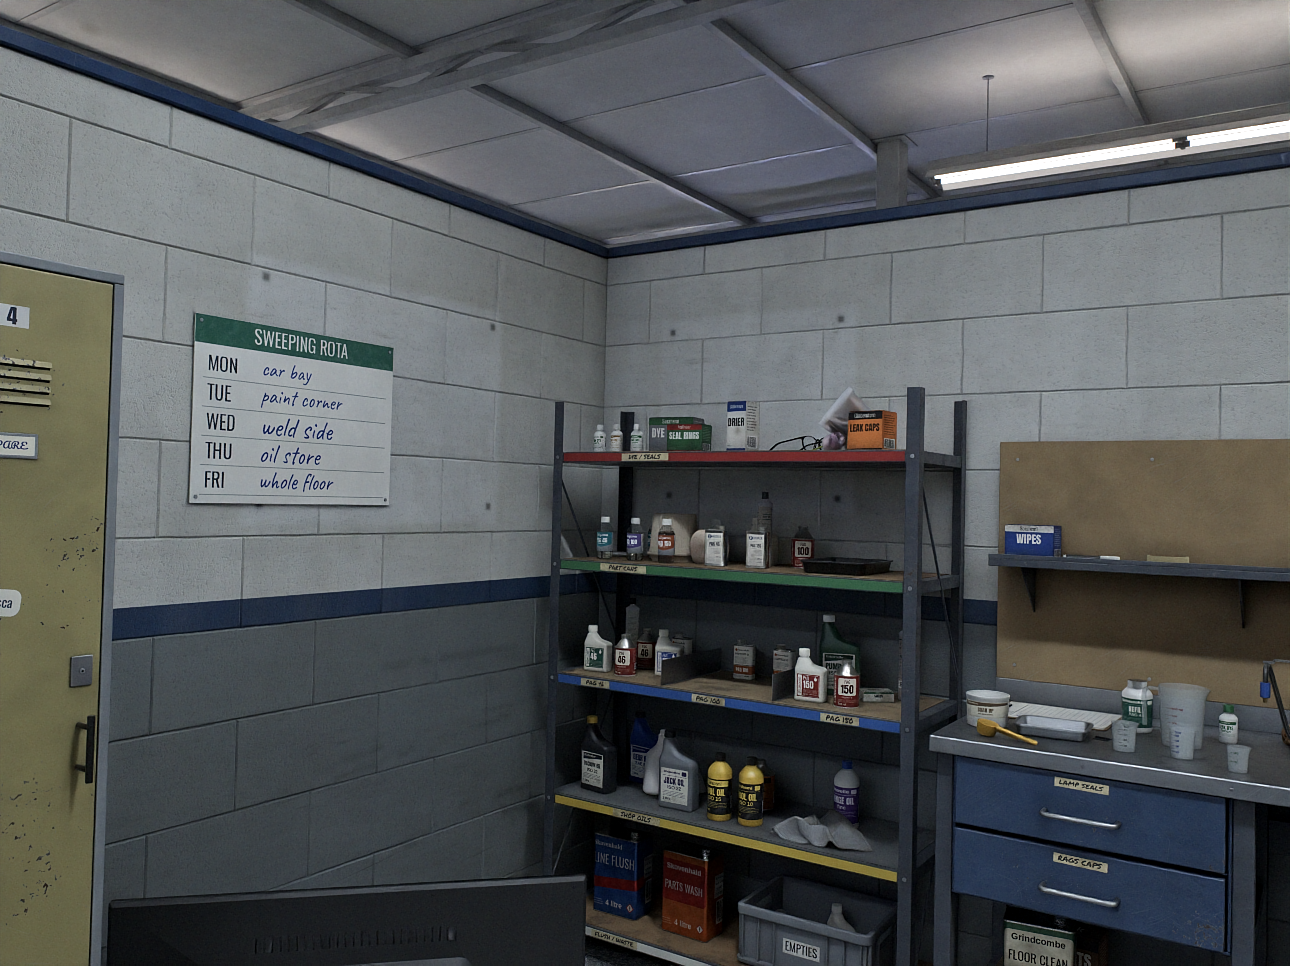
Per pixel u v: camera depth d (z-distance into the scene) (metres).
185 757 2.373
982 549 2.950
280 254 2.575
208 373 2.404
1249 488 2.562
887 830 2.963
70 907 1.714
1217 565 2.446
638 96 5.806
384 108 5.382
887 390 3.122
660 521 3.233
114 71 2.210
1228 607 2.579
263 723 2.545
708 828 2.952
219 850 2.447
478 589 3.179
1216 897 2.086
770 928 2.891
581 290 3.600
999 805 2.328
